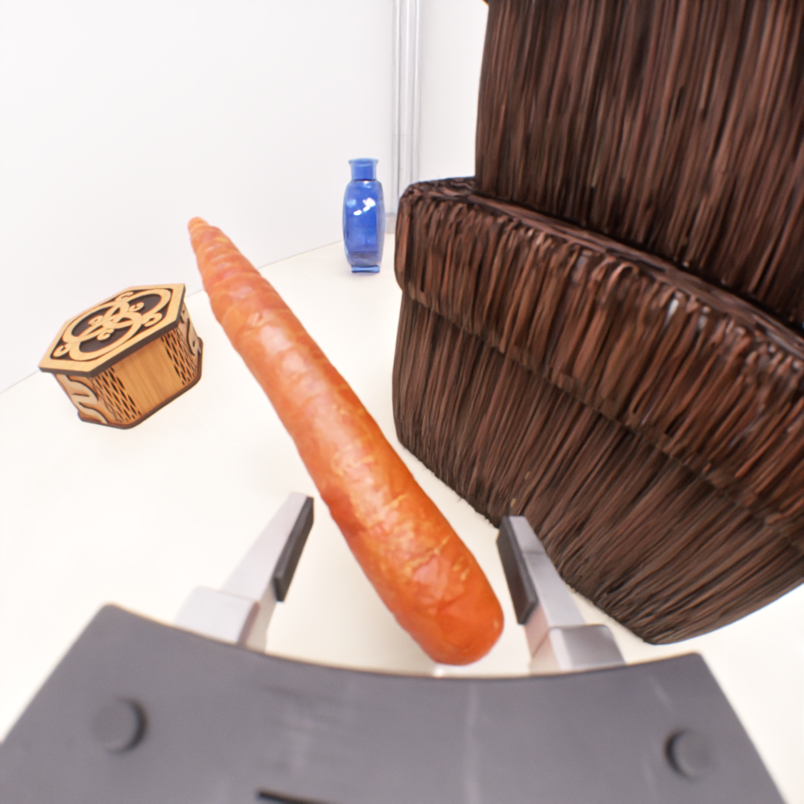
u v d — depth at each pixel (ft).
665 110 0.173
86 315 0.754
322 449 0.270
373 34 1.053
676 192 0.203
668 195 0.210
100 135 0.692
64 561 0.464
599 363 0.271
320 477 0.271
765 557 0.210
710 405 0.206
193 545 0.529
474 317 0.365
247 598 0.185
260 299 0.302
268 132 1.070
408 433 0.635
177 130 0.852
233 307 0.297
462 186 0.419
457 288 0.366
